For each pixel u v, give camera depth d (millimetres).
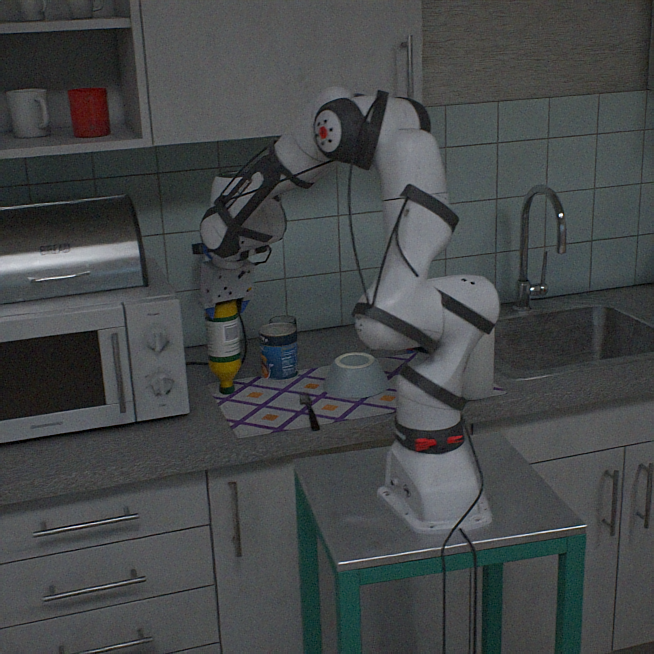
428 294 1613
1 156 1953
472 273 2722
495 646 2116
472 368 2122
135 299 2025
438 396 1657
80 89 2105
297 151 1782
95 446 1998
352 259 2602
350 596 1582
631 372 2264
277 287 2561
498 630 2105
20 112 2082
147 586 2052
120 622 2058
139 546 2019
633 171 2782
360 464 1879
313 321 2620
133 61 2007
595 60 2651
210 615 2119
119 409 2050
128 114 2214
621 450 2326
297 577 2157
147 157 2363
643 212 2832
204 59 2017
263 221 1949
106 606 2043
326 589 2189
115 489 1966
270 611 2162
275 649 2195
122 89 2262
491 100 2594
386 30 2113
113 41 2237
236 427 2058
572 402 2192
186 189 2414
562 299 2793
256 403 2174
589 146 2716
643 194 2814
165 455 1947
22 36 2177
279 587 2151
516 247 2740
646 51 2690
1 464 1937
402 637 2293
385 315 1587
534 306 2742
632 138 2750
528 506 1705
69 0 2045
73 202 2156
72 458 1950
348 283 2618
